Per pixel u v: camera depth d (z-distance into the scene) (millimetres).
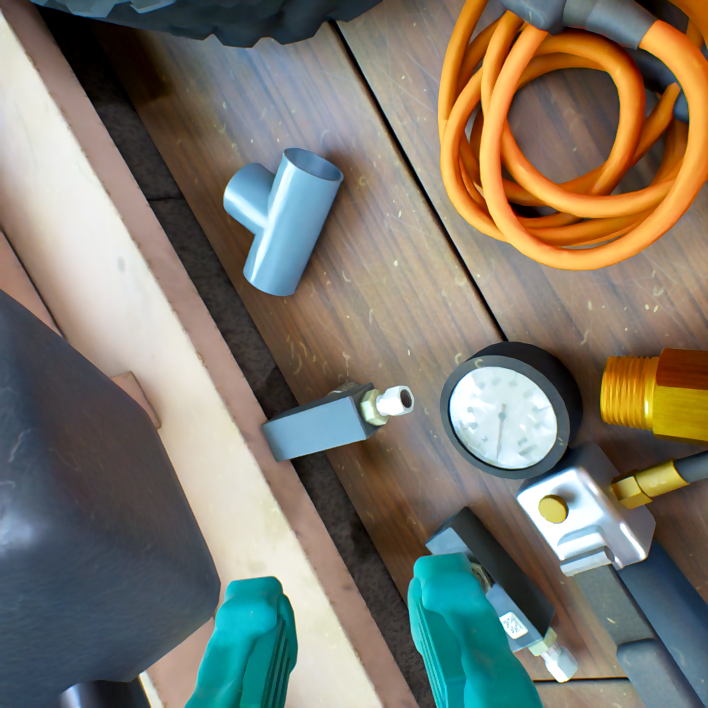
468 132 307
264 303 418
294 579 370
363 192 350
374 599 411
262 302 419
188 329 365
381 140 334
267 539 374
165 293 364
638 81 239
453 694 126
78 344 427
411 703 373
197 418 379
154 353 384
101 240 379
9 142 400
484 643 138
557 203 255
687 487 299
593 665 356
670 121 244
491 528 367
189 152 416
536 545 353
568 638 360
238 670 137
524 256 309
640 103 240
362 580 410
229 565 403
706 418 250
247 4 260
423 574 156
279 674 144
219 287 425
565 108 280
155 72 412
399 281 353
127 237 365
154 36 404
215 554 408
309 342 406
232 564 401
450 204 323
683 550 309
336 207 363
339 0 279
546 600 359
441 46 303
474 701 123
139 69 420
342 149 350
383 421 327
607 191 254
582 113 277
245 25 275
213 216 421
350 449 413
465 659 131
